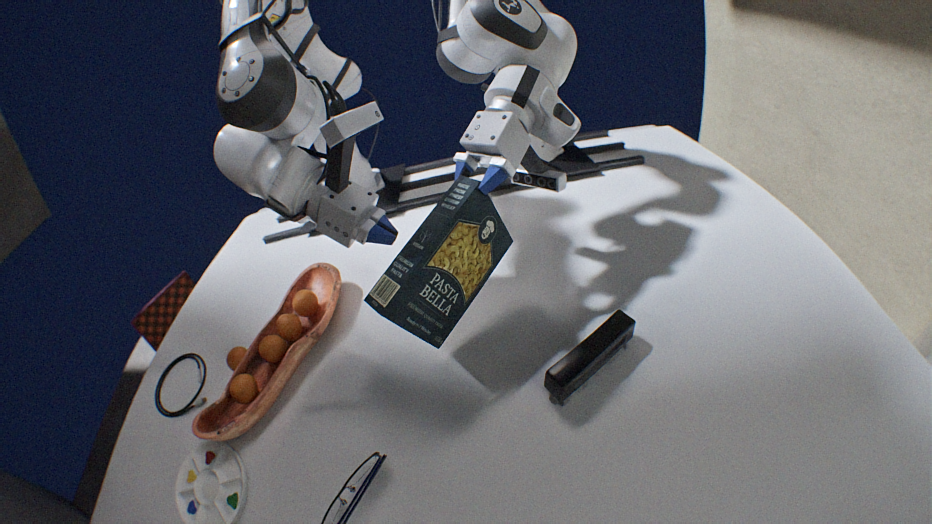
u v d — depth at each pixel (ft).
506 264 1.961
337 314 1.909
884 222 1.554
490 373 1.399
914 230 1.091
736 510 0.594
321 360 1.636
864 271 1.958
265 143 1.198
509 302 1.716
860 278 2.037
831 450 0.513
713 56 4.293
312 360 1.646
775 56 2.836
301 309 1.749
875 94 1.290
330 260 2.402
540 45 1.202
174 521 0.814
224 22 0.931
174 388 1.574
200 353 1.821
